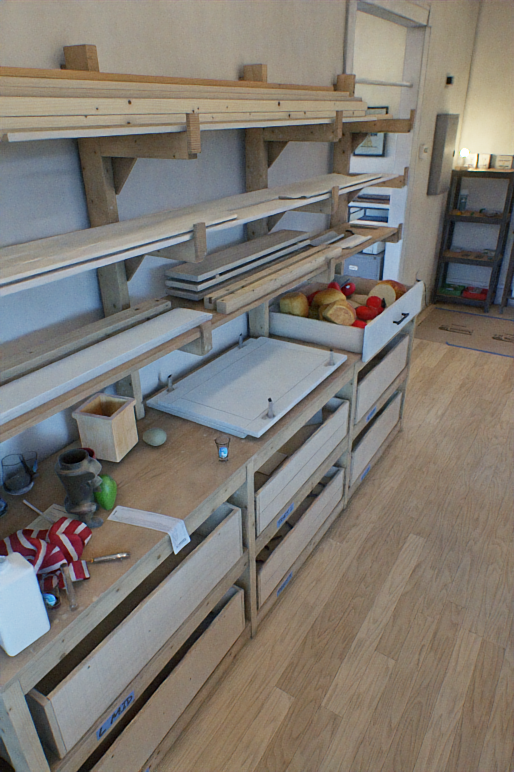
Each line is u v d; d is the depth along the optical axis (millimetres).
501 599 2180
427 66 3769
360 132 2727
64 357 1359
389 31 6512
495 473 2931
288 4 2225
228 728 1739
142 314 1569
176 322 1530
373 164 7245
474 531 2532
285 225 2637
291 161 2542
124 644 1329
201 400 1907
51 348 1337
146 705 1506
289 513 2062
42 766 1162
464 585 2247
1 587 987
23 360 1274
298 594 2217
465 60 4602
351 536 2514
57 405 1154
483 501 2724
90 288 1685
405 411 3546
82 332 1432
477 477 2902
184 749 1684
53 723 1172
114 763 1418
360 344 2327
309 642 2016
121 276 1639
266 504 1862
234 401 1897
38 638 1093
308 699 1821
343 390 2383
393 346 3052
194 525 1477
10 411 1093
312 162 2719
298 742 1698
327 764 1639
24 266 1087
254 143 2136
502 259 5235
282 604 2173
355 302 2781
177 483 1543
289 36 2285
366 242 2524
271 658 1960
